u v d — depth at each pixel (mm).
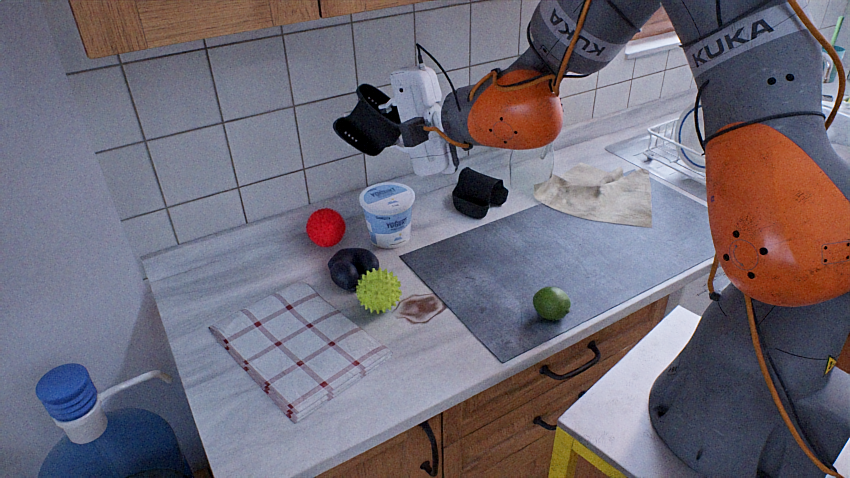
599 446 837
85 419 1046
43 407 1250
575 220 1387
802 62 601
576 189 1476
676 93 1899
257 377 996
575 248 1294
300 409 937
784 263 583
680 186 1513
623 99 1781
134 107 1063
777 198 582
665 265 1237
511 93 911
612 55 815
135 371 1331
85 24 684
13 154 993
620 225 1366
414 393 969
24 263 1088
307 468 857
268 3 786
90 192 1093
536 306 1089
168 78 1070
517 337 1069
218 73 1114
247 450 882
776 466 764
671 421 827
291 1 800
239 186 1250
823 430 711
